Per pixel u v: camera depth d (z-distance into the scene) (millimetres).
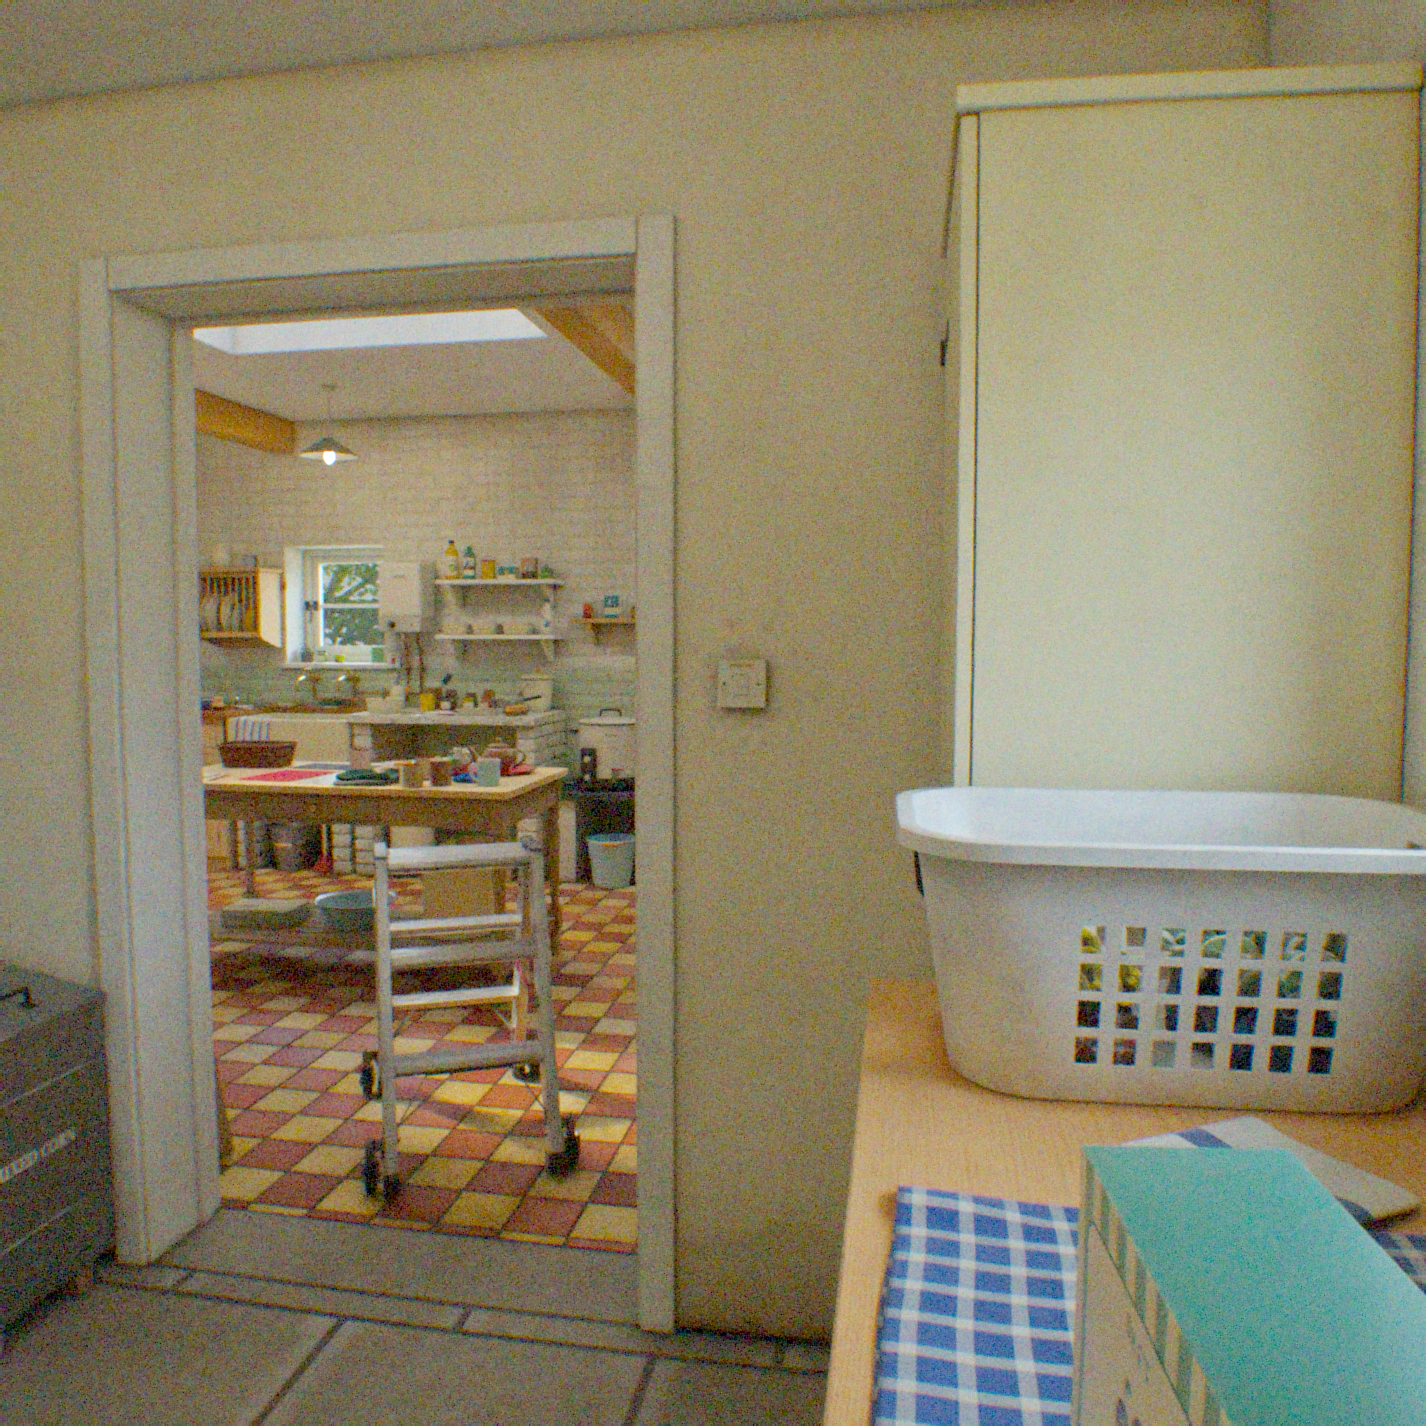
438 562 6436
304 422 6519
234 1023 3748
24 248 2170
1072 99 1275
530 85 1975
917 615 1923
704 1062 2042
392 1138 2576
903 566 1921
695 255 1945
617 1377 1948
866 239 1894
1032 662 1338
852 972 1984
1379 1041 950
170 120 2098
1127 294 1290
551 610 6216
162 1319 2089
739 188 1924
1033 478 1323
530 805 4213
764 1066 2023
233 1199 2562
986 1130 949
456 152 2006
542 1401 1882
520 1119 3025
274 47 1959
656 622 1985
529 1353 2013
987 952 994
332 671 6591
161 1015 2316
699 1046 2041
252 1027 3706
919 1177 866
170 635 2335
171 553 2333
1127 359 1296
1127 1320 377
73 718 2220
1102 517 1313
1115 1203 398
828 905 1983
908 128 1869
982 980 1005
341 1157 2780
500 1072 3347
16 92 2095
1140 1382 359
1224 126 1259
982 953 997
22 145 2157
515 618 6377
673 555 1975
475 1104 3115
